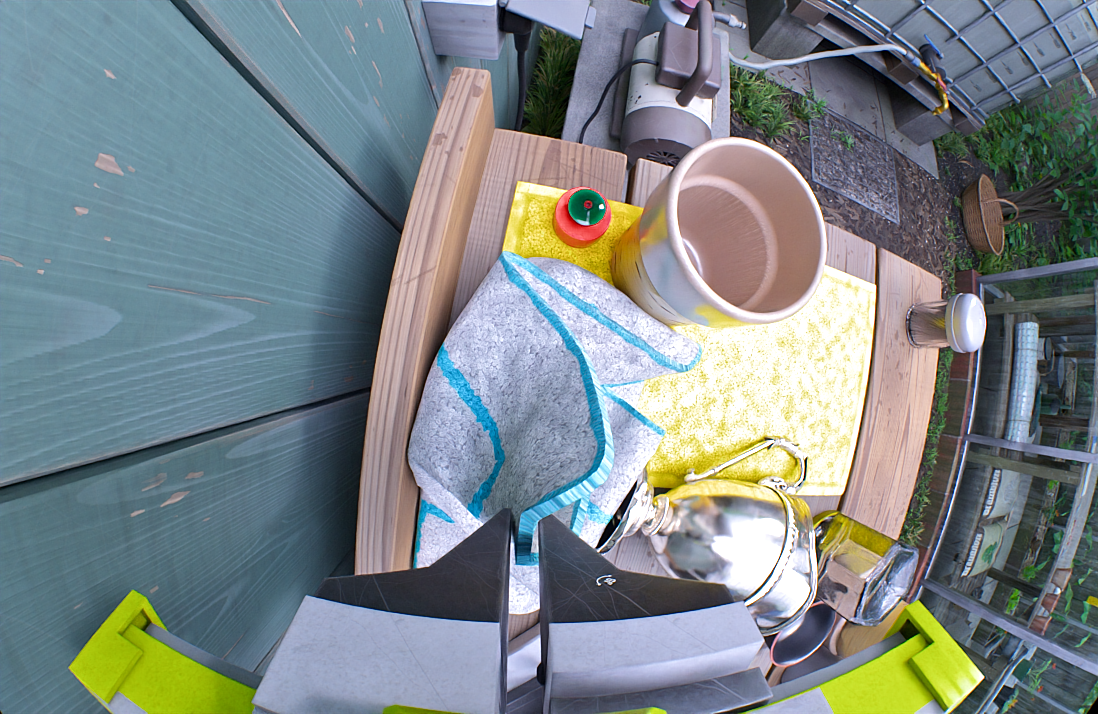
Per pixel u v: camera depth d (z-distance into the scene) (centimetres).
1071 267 57.2
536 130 100.9
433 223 19.7
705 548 19.9
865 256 28.8
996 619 56.0
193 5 6.5
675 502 22.2
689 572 20.3
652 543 22.2
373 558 18.9
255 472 16.7
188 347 11.4
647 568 26.8
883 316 28.8
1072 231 69.1
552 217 26.7
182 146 8.8
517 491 12.4
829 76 122.8
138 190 7.5
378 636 5.5
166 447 10.8
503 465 15.9
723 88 76.2
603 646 5.6
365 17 17.0
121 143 6.2
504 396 17.8
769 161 15.8
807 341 27.7
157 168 8.0
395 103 25.6
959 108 85.1
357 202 24.5
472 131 20.2
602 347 22.6
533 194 26.7
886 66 92.5
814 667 24.4
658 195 16.4
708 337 27.1
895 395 28.7
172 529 10.0
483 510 16.6
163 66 6.6
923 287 29.4
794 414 27.4
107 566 6.2
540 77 106.2
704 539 20.1
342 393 28.3
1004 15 36.2
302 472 22.2
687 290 15.7
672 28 52.5
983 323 21.4
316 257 20.8
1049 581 40.4
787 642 26.0
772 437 26.7
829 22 91.5
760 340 27.4
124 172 6.7
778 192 17.2
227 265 13.1
